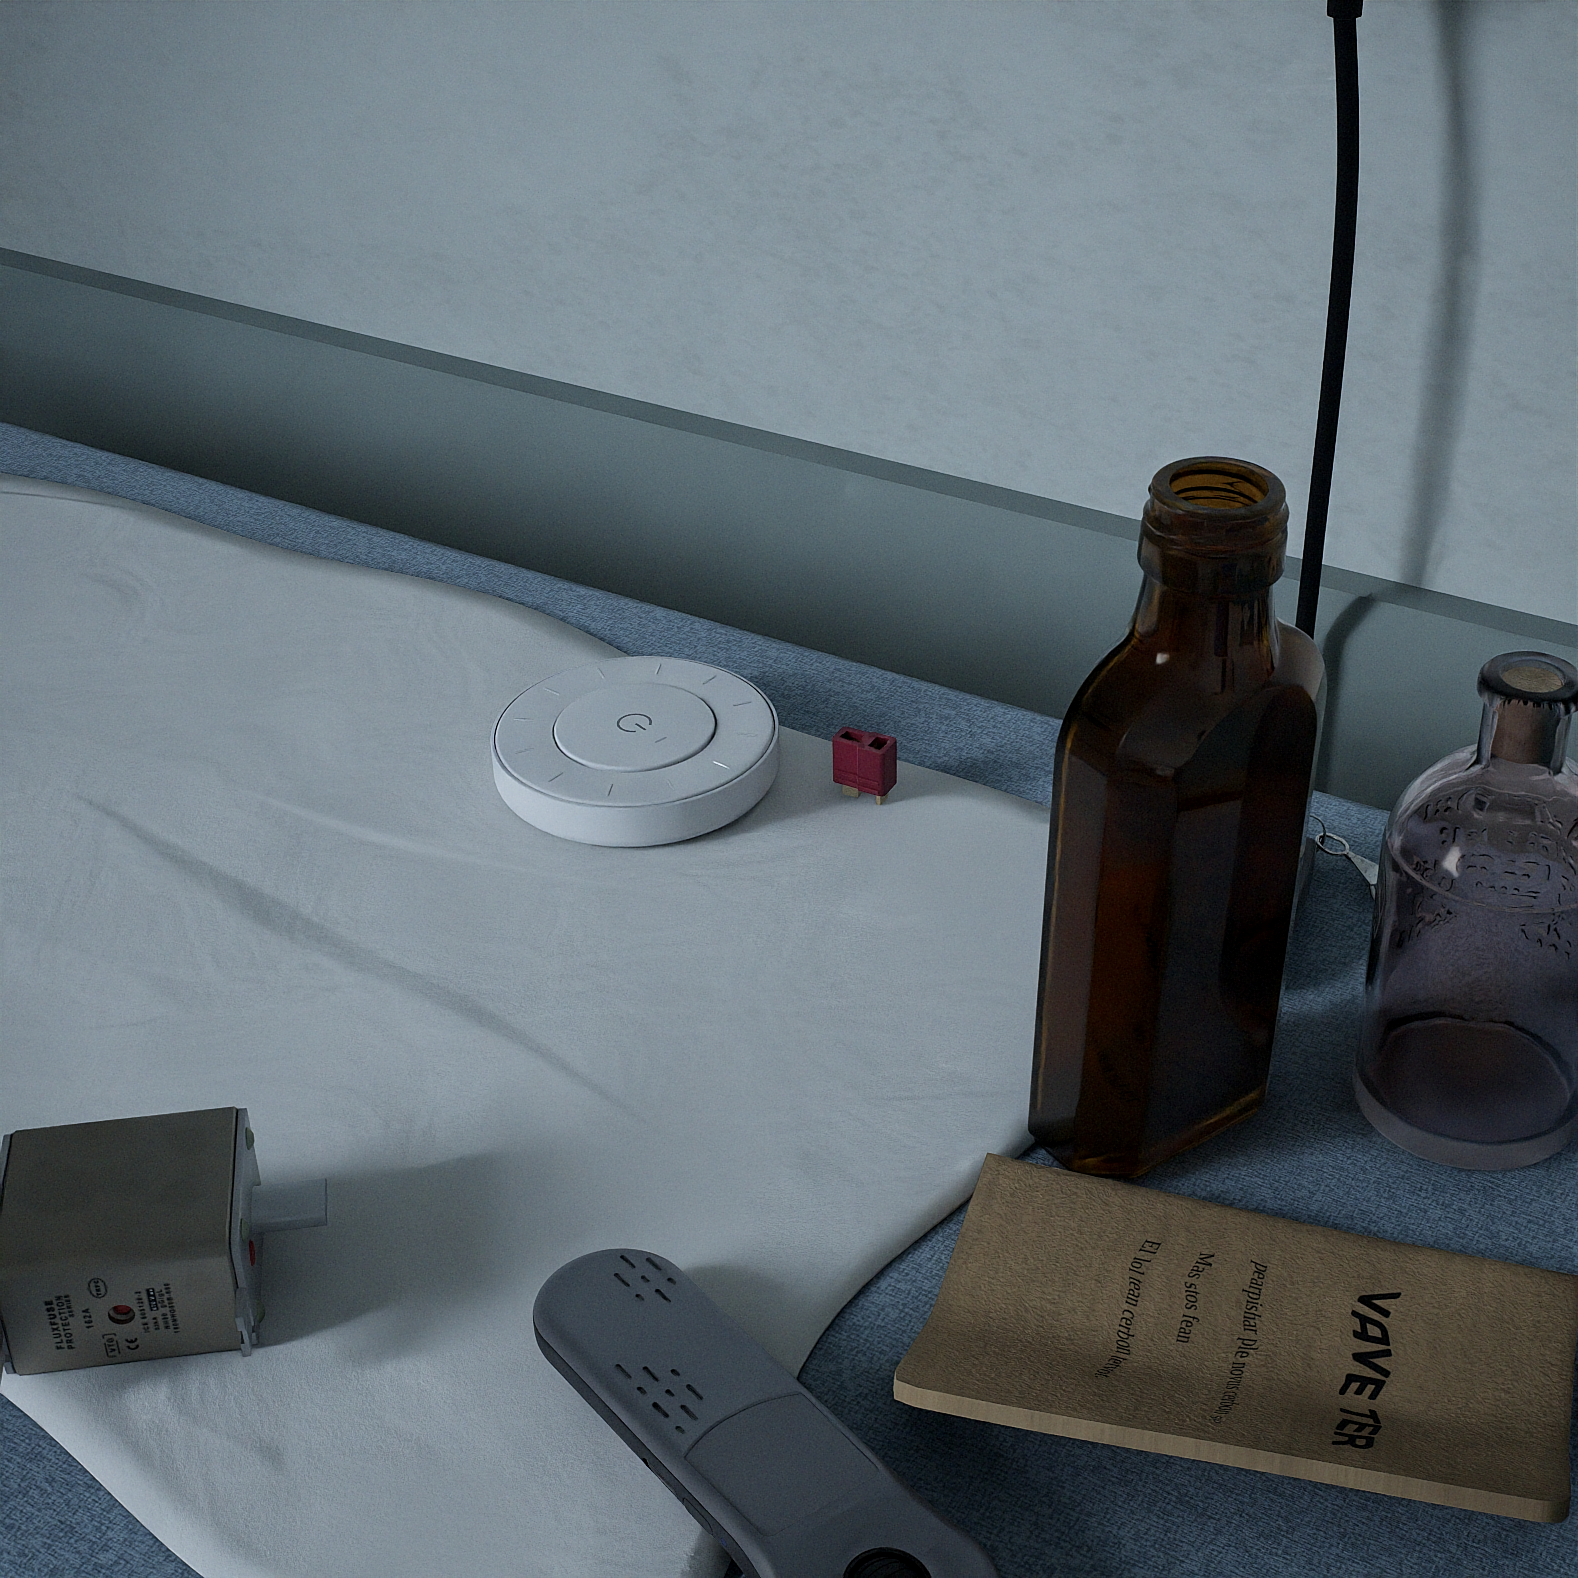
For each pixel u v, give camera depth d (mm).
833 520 878
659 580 933
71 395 1055
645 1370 497
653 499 916
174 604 786
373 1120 583
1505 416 755
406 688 741
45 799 697
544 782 670
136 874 667
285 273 989
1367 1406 498
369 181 943
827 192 840
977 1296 526
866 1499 464
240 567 805
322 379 976
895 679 741
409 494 979
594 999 618
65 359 1047
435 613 777
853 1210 553
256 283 1000
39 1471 499
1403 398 769
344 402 975
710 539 911
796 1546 456
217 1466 497
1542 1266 536
